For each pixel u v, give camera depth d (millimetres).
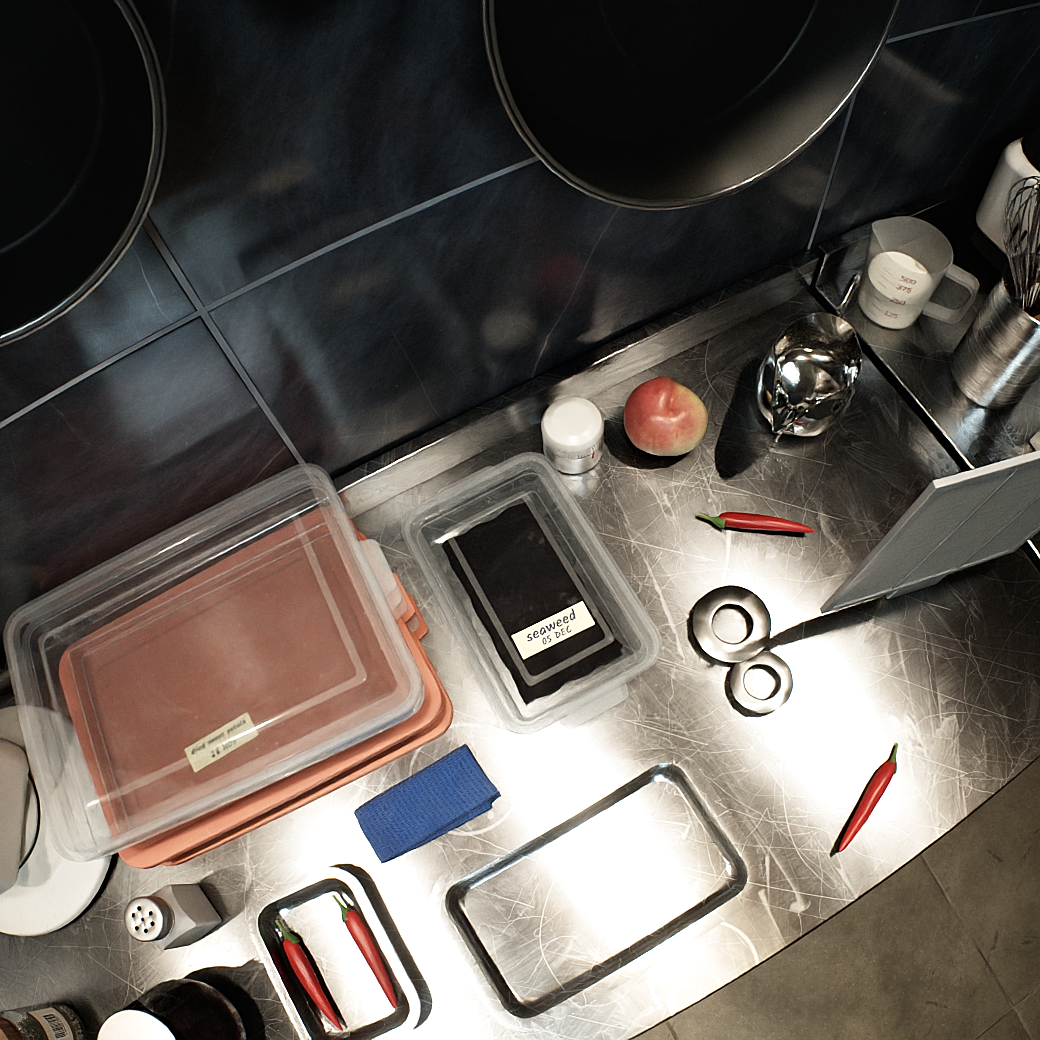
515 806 671
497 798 675
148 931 550
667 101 436
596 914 624
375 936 606
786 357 828
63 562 643
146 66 249
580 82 401
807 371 823
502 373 761
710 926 593
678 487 792
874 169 771
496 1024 588
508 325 701
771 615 728
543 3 354
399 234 545
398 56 421
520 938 619
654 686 708
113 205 299
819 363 823
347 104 433
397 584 703
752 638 708
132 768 640
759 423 817
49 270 308
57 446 532
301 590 704
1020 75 739
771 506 776
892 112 696
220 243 471
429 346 670
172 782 633
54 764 677
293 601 700
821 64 435
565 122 415
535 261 645
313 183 470
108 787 633
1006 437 788
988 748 651
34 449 521
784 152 452
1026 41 686
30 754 672
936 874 1339
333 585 704
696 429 756
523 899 634
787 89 448
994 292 714
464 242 585
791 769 664
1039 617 699
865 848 626
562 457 777
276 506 752
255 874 656
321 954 621
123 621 701
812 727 679
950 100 722
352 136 455
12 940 629
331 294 561
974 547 638
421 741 691
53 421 511
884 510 764
